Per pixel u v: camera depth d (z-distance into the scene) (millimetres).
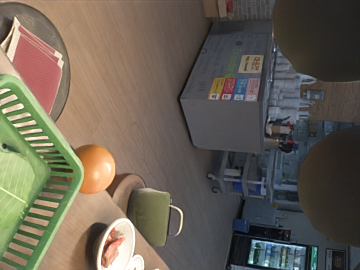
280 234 6434
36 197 376
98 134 1682
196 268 3890
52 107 754
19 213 327
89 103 1583
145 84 2174
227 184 4340
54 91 741
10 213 314
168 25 2470
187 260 3475
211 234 4554
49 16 1247
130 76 1965
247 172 3848
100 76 1654
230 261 6143
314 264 5650
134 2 1922
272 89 3089
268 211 6826
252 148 2988
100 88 1665
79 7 1426
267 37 3145
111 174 437
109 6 1665
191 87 2809
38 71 682
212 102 2649
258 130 2762
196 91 2753
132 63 1974
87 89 1556
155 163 2441
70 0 1359
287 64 3308
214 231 4737
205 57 3110
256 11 3401
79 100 1503
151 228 1119
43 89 703
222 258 5635
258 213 6829
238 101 2553
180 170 3016
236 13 3492
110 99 1768
